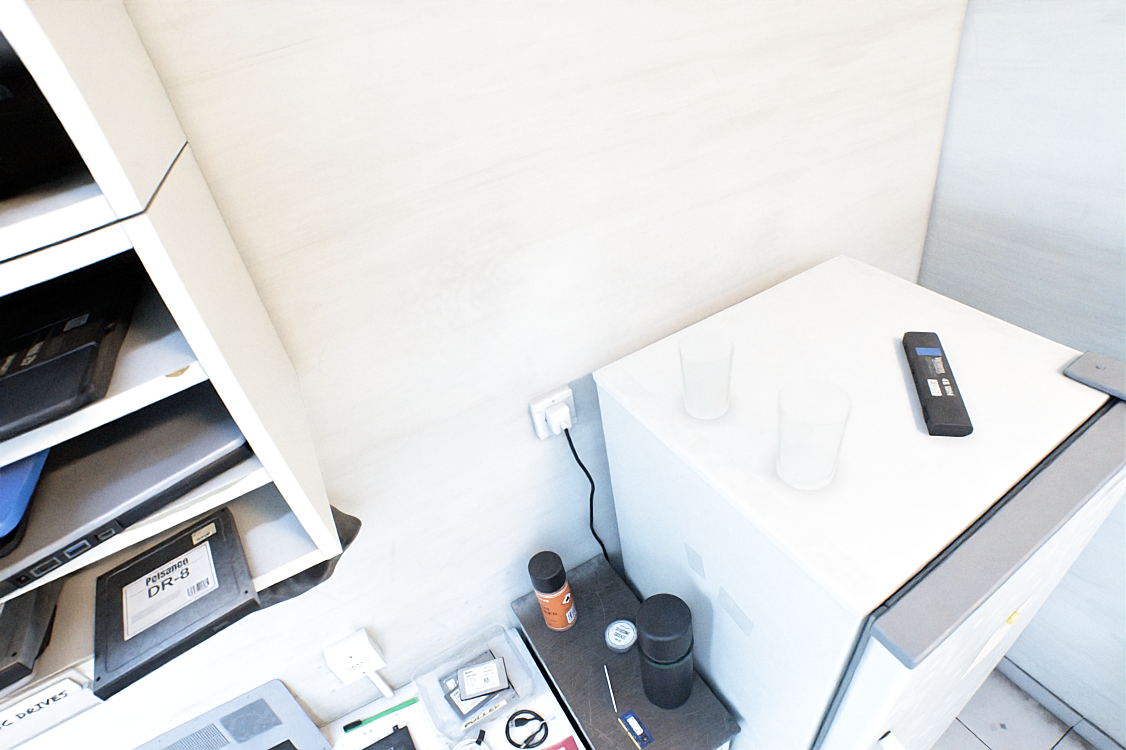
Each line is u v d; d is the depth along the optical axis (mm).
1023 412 649
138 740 869
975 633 583
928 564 547
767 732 824
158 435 414
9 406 286
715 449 705
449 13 608
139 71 417
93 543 348
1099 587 1204
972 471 597
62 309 405
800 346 840
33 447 313
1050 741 1389
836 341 834
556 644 1066
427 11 597
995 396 680
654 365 865
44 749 790
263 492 517
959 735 1440
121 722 836
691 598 891
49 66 240
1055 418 631
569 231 821
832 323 873
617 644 1024
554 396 934
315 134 604
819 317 892
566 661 1034
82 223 275
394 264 721
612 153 794
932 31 985
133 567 444
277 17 532
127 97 343
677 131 826
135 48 437
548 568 997
